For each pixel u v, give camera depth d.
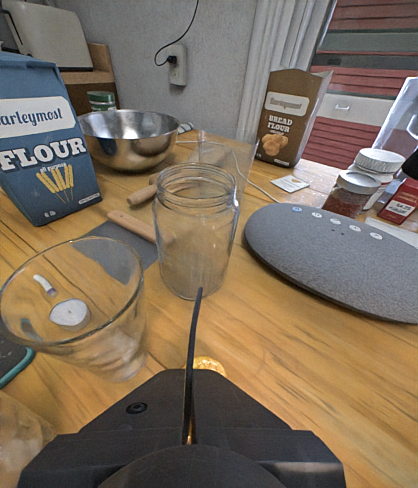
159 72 0.953
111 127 0.631
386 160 0.413
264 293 0.316
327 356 0.255
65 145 0.360
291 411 0.214
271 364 0.244
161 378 0.112
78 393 0.215
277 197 0.528
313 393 0.226
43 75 0.309
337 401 0.223
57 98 0.328
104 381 0.223
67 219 0.417
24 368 0.229
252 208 0.484
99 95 0.637
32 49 0.889
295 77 0.526
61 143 0.354
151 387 0.101
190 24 0.737
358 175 0.421
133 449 0.052
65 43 0.943
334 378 0.238
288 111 0.568
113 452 0.051
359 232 0.330
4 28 1.117
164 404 0.085
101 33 1.024
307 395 0.225
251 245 0.345
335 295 0.276
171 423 0.073
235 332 0.270
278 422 0.076
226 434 0.058
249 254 0.375
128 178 0.555
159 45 0.888
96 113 0.592
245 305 0.300
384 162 0.411
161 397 0.091
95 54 1.086
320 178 0.625
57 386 0.218
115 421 0.074
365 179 0.408
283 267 0.304
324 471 0.050
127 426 0.062
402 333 0.283
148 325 0.270
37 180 0.353
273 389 0.226
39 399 0.211
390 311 0.257
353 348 0.264
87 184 0.423
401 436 0.208
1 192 0.472
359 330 0.282
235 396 0.094
